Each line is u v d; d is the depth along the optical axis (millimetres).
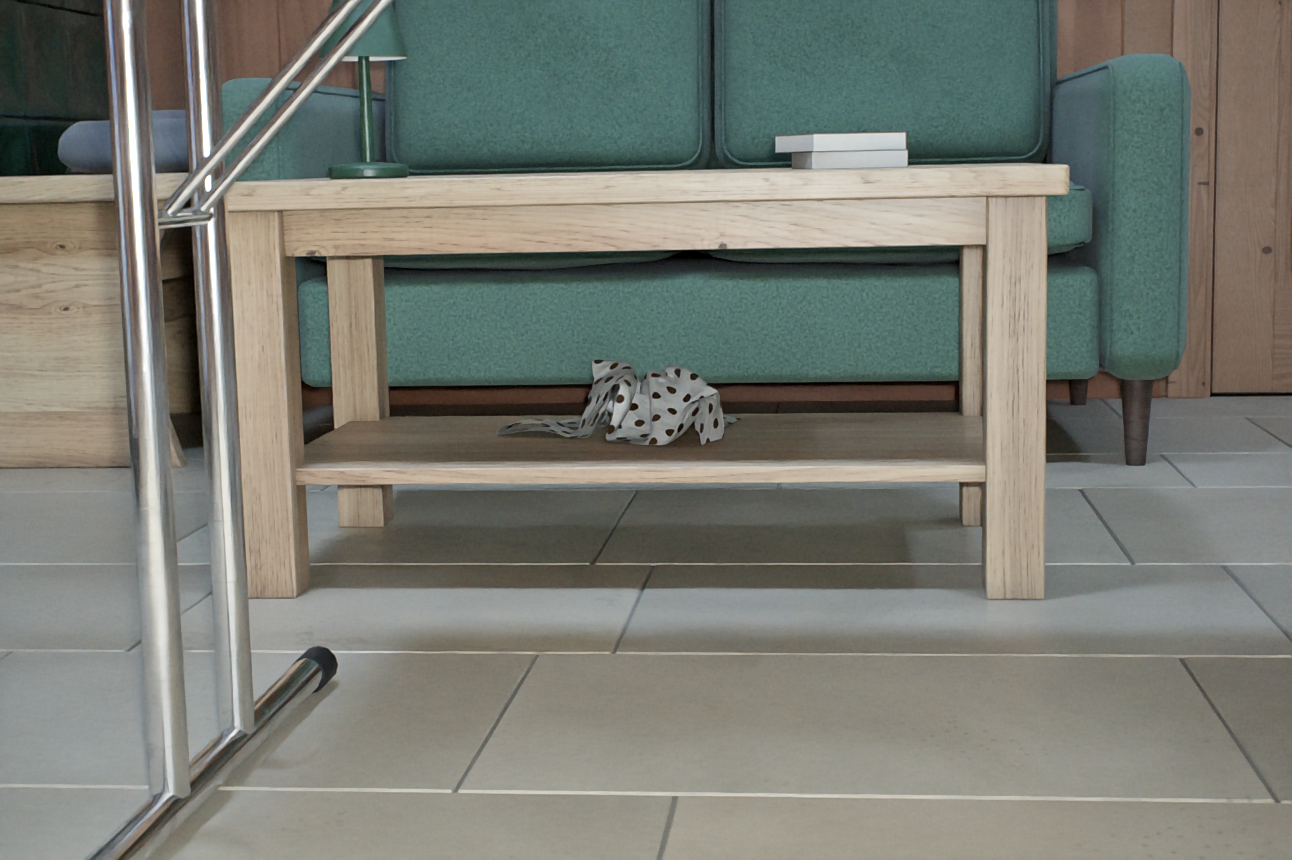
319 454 2157
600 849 1288
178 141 3235
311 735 1561
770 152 3267
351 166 2102
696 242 1978
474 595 2055
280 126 1370
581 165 3310
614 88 3286
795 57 3258
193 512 2591
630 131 3285
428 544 2337
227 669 1463
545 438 2243
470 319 2822
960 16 3231
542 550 2285
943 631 1855
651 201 1938
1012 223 1923
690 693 1659
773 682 1688
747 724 1565
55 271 2959
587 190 1942
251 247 2006
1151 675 1684
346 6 1281
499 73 3301
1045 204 1918
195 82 1401
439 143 3307
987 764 1449
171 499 1303
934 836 1299
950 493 2608
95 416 2986
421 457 2118
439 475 2041
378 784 1434
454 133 3301
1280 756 1453
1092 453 2926
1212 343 3547
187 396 3631
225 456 1441
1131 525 2358
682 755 1487
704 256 3281
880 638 1834
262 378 2025
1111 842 1280
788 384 3625
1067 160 3074
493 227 1998
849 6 3247
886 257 2751
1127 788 1388
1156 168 2672
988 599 1981
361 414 2432
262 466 2039
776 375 2789
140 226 1268
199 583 2145
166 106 3683
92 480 2879
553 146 3290
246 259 2009
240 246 2008
